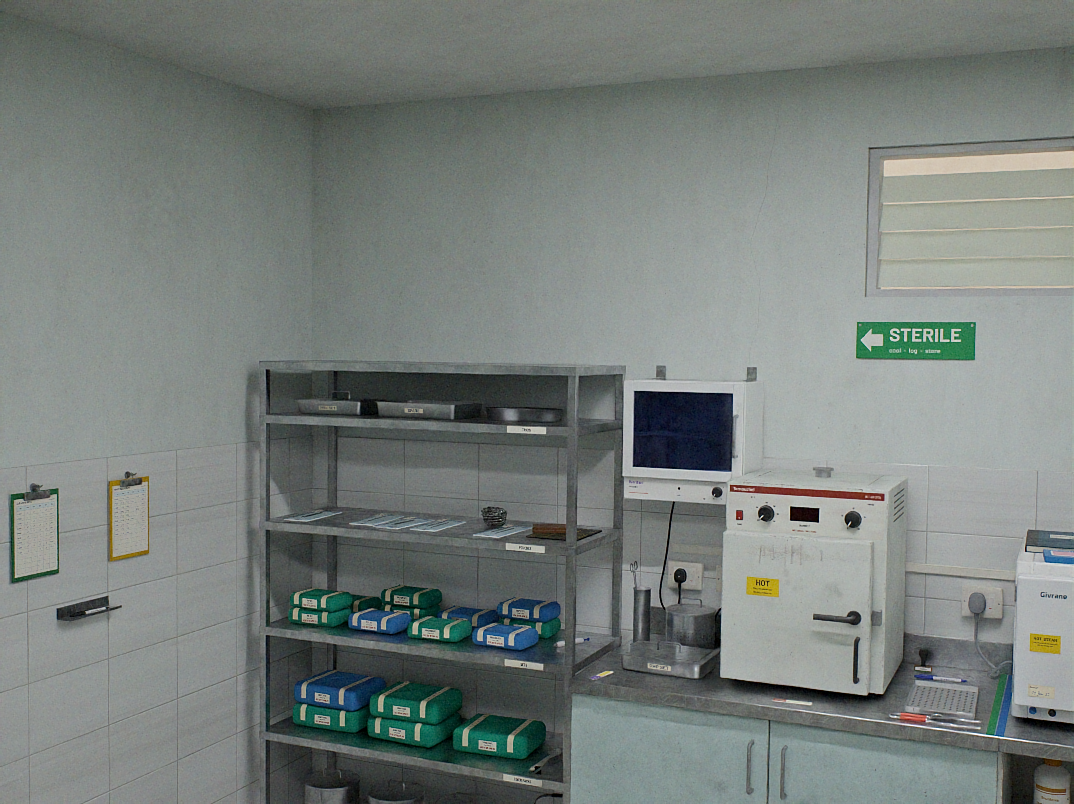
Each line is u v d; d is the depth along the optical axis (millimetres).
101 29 3346
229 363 4064
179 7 3116
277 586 4340
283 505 4357
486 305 4194
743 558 3329
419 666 4361
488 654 3768
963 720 3070
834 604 3232
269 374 4075
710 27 3251
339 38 3414
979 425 3549
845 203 3680
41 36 3291
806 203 3728
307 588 4512
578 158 4031
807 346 3746
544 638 3982
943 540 3599
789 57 3576
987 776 2994
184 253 3843
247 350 4150
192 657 3932
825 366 3726
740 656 3344
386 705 4015
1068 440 3453
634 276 3968
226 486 4062
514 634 3814
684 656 3495
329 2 3055
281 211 4300
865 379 3678
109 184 3538
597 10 3099
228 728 4112
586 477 4062
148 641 3741
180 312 3835
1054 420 3465
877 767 3104
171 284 3793
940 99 3555
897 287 5024
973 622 3574
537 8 3087
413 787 4155
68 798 3461
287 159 4323
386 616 4034
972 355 3543
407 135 4294
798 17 3143
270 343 4266
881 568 3223
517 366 3670
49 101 3324
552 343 4098
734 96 3806
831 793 3155
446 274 4254
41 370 3328
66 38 3372
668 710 3330
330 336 4463
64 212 3385
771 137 3764
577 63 3683
